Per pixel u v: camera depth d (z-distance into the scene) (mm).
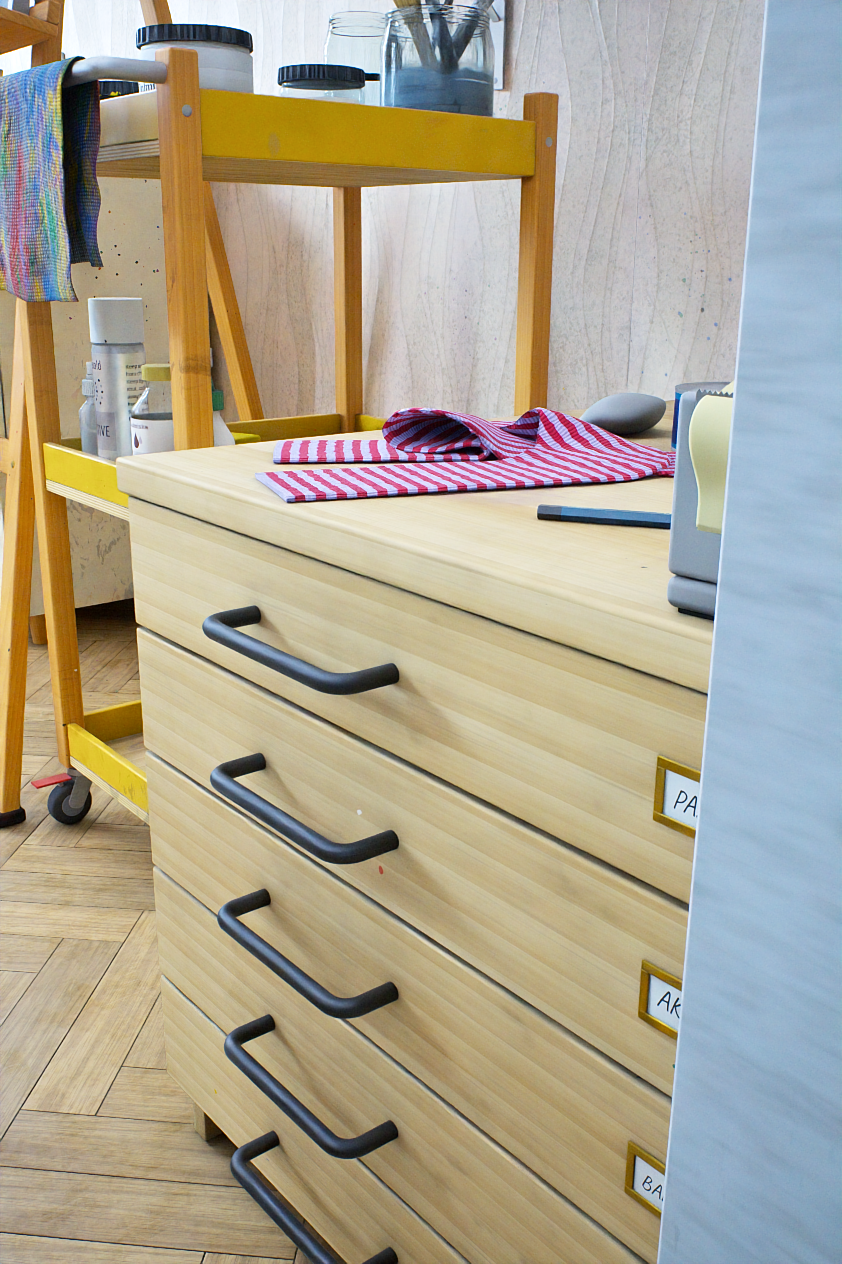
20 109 1003
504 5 1408
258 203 1887
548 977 515
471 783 531
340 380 1491
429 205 1581
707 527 411
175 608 723
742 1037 210
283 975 624
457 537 541
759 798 197
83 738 1323
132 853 1324
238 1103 788
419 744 556
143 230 1924
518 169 1162
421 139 1083
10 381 1848
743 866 203
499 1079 556
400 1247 658
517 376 1249
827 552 179
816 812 189
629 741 451
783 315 177
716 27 1201
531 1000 527
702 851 209
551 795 491
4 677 1376
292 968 624
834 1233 202
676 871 445
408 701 556
